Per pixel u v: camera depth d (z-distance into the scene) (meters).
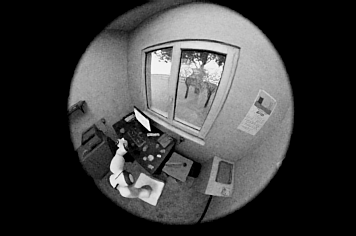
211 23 0.197
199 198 0.556
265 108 0.288
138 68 0.763
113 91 0.838
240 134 0.522
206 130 0.751
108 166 0.552
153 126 1.237
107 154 0.591
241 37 0.163
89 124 0.453
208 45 0.334
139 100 1.112
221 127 0.610
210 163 0.825
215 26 0.204
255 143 0.440
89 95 0.398
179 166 0.817
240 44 0.205
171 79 0.635
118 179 0.159
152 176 0.828
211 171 0.644
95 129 0.497
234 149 0.635
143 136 0.988
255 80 0.274
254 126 0.404
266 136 0.330
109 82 0.696
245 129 0.472
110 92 0.784
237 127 0.515
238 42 0.204
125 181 0.176
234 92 0.416
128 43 0.594
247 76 0.302
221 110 0.539
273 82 0.164
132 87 1.058
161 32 0.382
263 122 0.331
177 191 0.698
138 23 0.320
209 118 0.640
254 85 0.295
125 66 0.850
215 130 0.661
